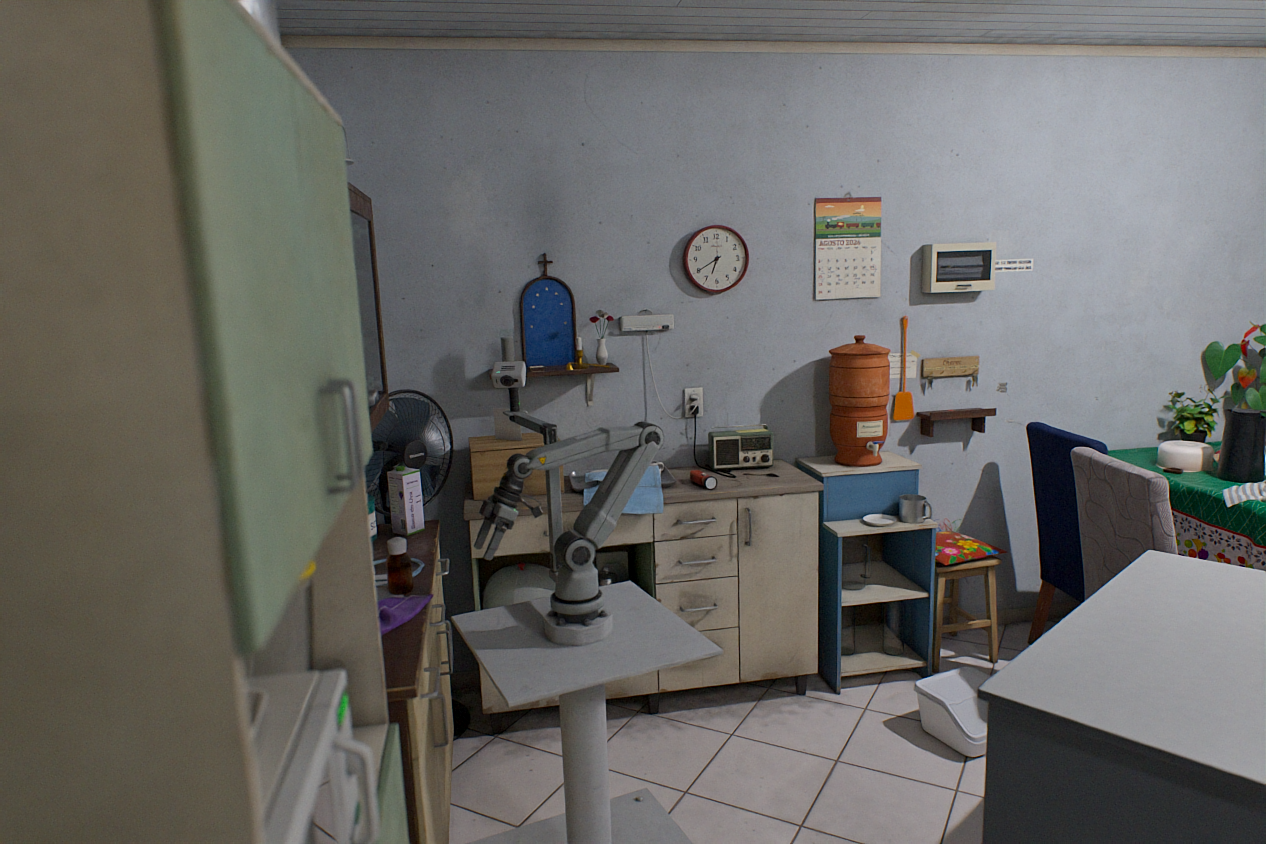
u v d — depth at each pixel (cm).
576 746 219.0
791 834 251.5
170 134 63.7
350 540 153.0
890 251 349.8
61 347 64.5
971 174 350.5
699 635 214.7
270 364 82.4
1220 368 379.9
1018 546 385.1
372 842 114.2
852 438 333.4
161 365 66.0
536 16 284.6
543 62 312.7
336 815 110.5
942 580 342.0
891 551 361.7
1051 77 349.6
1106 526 288.9
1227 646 197.1
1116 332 375.5
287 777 96.7
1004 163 352.3
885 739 299.8
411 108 307.2
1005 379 369.5
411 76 305.4
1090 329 372.8
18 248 62.9
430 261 317.5
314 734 105.7
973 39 334.5
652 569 308.8
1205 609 217.8
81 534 67.1
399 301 317.9
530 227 322.0
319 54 298.8
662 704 329.4
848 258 346.0
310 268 106.3
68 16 60.9
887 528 322.9
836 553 322.9
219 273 67.9
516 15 282.7
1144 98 358.7
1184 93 361.7
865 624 374.7
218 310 66.9
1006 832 183.5
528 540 296.7
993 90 346.0
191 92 63.9
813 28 310.9
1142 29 328.5
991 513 379.7
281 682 119.4
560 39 312.0
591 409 338.4
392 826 145.1
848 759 288.5
